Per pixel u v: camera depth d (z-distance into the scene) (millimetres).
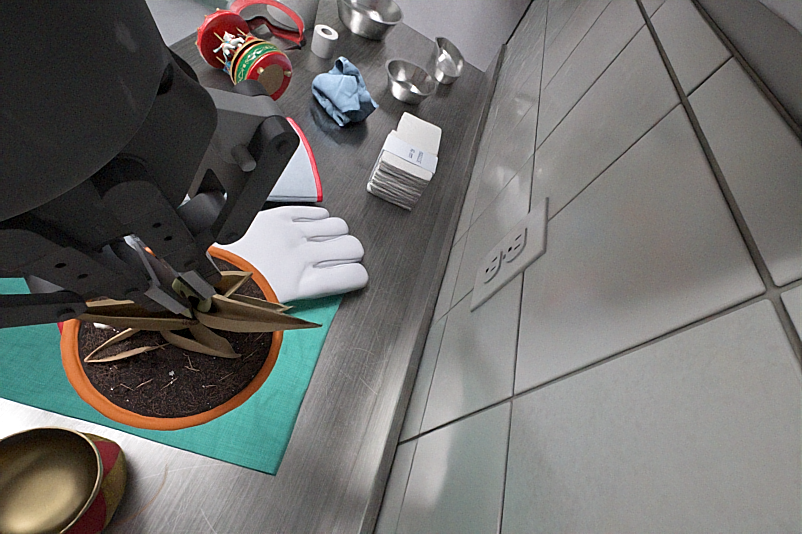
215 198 145
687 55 240
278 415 454
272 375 476
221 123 109
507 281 330
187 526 372
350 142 777
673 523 123
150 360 206
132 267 134
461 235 568
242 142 120
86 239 106
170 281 169
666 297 168
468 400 297
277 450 435
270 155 121
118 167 89
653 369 157
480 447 250
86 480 323
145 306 162
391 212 717
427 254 664
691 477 125
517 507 193
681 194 189
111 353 198
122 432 390
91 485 320
